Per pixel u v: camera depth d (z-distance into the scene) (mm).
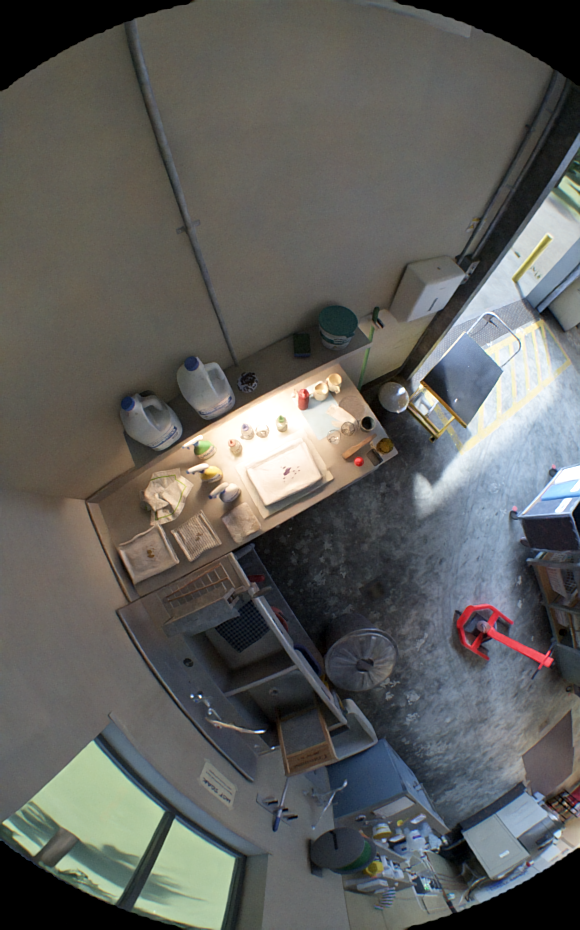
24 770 204
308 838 725
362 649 1582
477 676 2018
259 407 1545
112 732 632
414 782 1302
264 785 989
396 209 643
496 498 2333
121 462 1288
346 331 998
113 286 496
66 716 493
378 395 2111
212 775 802
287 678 1540
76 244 342
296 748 1119
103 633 952
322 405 1543
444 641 2109
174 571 1396
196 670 1280
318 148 374
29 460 789
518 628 2094
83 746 453
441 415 2465
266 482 1431
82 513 1292
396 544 2275
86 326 543
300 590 2215
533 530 1991
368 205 600
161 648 1233
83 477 1166
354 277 937
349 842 610
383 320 1394
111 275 466
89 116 120
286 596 2206
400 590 2207
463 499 2334
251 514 1429
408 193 581
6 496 780
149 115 172
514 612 2130
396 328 1569
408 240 818
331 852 559
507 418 2471
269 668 1376
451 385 1838
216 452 1504
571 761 1440
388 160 442
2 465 690
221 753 992
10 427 604
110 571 1279
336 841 640
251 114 251
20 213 200
